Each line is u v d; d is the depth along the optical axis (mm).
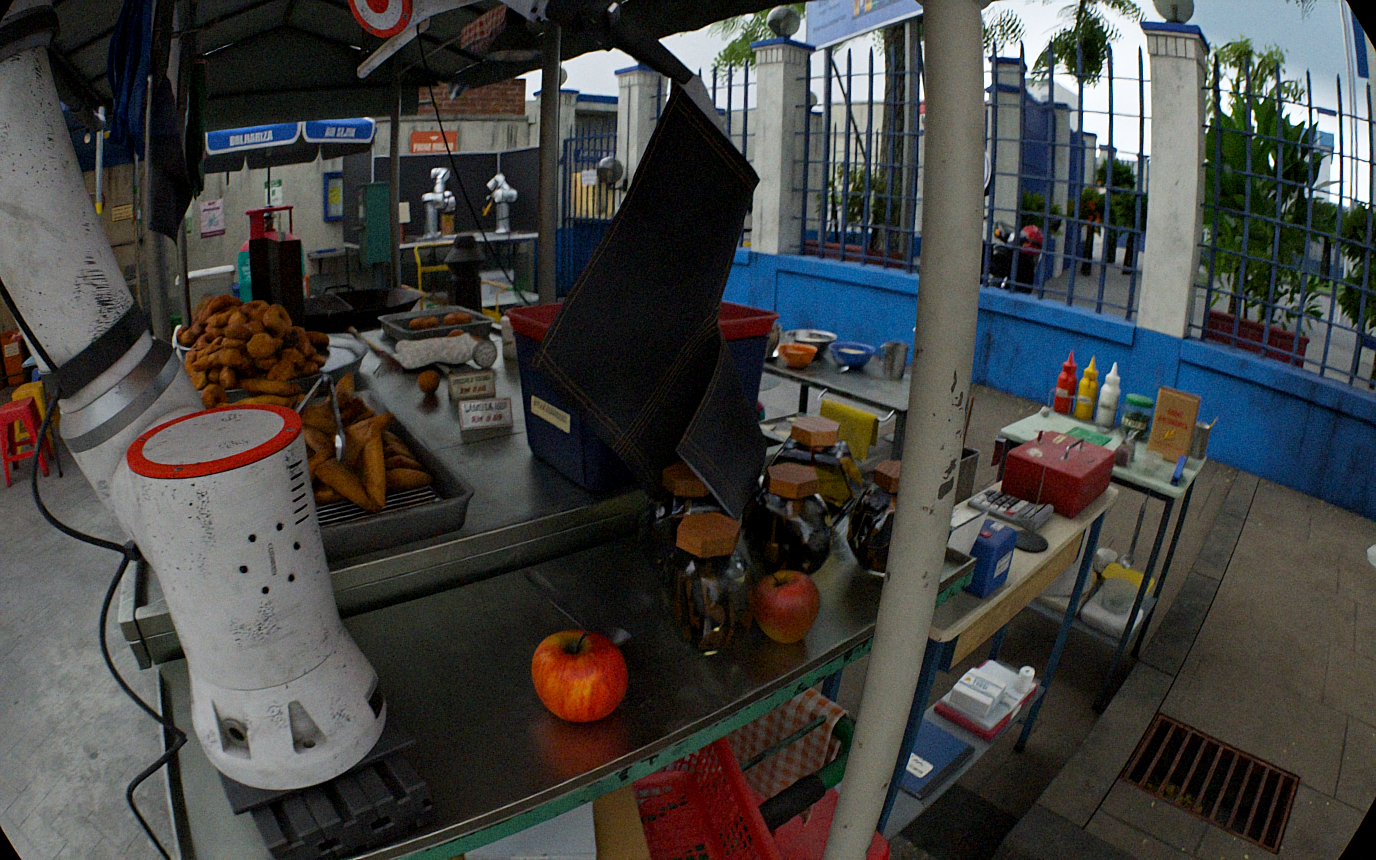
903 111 8473
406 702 503
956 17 285
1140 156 3122
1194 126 2681
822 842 880
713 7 1453
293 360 1125
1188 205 2844
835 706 813
